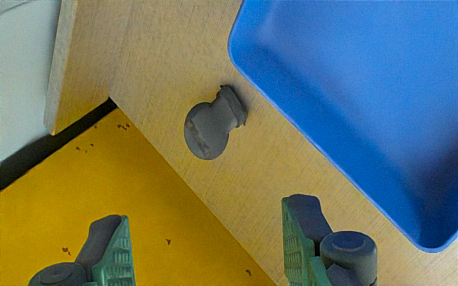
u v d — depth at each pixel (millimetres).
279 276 351
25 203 351
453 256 265
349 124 265
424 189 256
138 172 413
